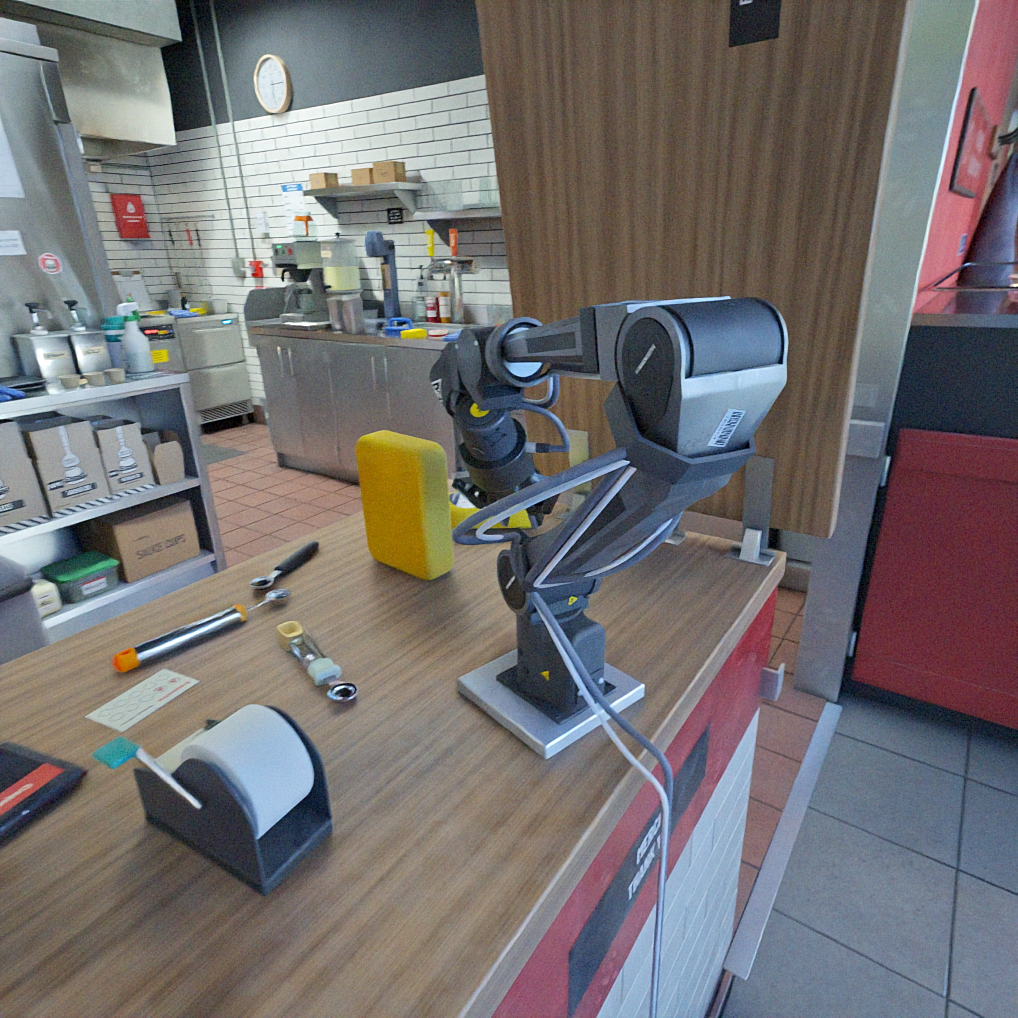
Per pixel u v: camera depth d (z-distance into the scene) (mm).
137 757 498
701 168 777
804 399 835
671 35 734
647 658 736
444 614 834
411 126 3806
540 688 644
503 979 443
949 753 1864
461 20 3441
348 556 999
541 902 473
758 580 896
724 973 1331
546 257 942
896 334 1672
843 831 1630
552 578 550
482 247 3787
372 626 813
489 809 546
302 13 3992
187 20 4546
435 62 3596
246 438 5137
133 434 2477
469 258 3579
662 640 768
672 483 408
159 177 5259
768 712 2032
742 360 383
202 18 4462
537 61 825
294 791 491
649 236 847
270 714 502
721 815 985
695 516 2802
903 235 1603
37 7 3509
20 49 2280
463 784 572
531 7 800
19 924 471
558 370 599
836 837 1614
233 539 3350
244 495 3946
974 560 1758
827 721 1988
